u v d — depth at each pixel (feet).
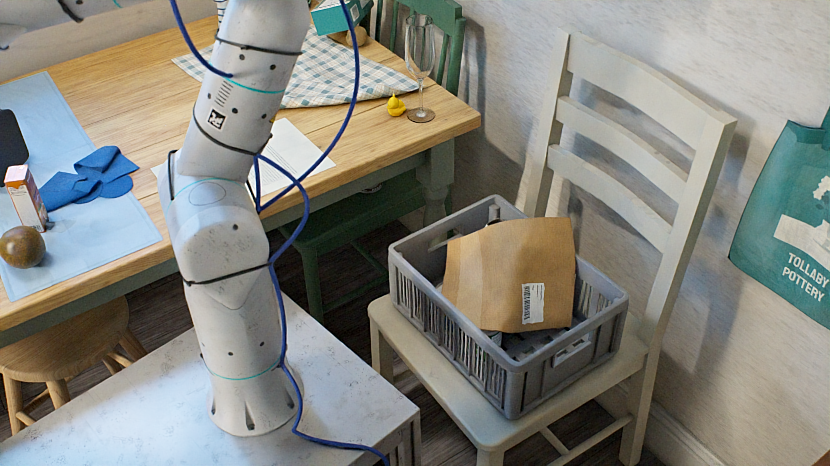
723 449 5.651
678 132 4.545
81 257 4.548
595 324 4.698
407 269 5.040
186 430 4.244
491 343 4.548
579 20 5.178
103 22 6.418
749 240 4.523
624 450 6.123
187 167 3.595
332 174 5.089
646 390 5.542
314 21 6.232
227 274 3.502
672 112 4.538
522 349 5.143
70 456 4.132
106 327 5.445
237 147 3.472
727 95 4.438
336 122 5.544
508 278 5.007
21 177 4.478
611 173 5.508
